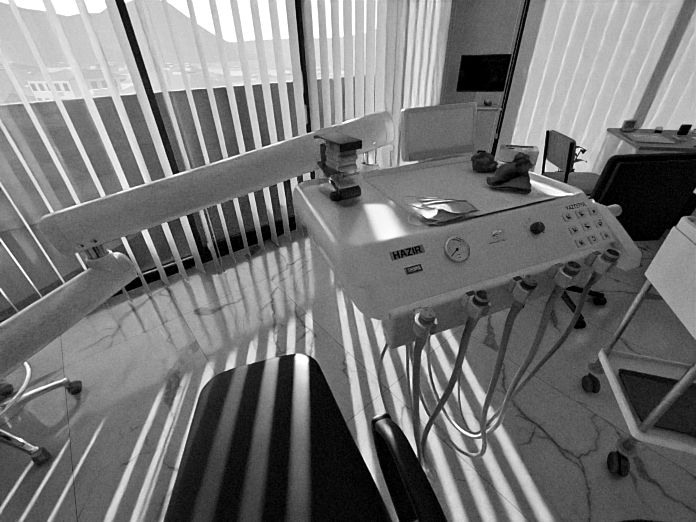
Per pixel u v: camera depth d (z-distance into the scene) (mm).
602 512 1101
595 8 2580
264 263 2469
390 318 424
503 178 687
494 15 2866
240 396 982
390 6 2486
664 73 2653
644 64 2665
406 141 807
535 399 1460
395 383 1548
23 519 1125
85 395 1535
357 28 2389
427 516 650
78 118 3102
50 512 1140
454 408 1433
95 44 1532
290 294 2142
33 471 1256
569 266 466
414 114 793
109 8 1528
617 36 2617
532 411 1412
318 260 2485
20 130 2889
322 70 2357
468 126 861
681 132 2527
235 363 1673
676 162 1288
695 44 2515
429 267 494
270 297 2121
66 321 655
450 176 764
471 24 2948
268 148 788
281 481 740
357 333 1830
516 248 545
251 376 1057
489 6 2845
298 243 2716
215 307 2050
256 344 1779
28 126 2911
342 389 1528
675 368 1324
